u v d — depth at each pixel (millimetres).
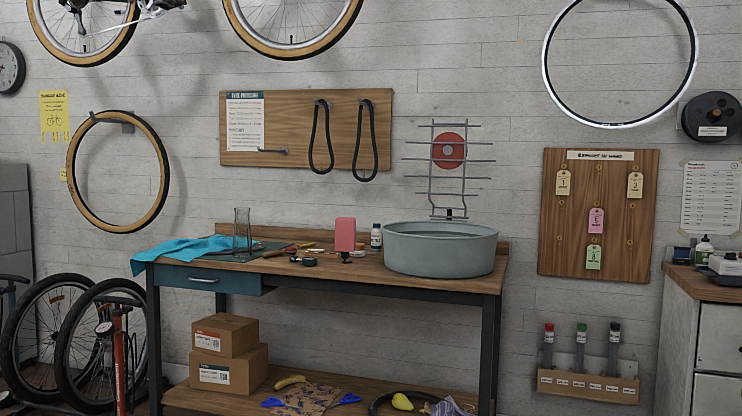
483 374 1928
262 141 2708
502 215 2424
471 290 1873
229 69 2741
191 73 2807
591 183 2285
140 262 2318
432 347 2583
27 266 3185
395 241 1992
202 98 2804
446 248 1906
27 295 2593
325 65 2591
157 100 2884
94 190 3068
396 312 2618
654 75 2190
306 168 2676
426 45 2443
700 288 1789
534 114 2339
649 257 2249
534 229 2390
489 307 1896
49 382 3035
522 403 2486
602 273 2309
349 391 2508
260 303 2831
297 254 2334
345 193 2630
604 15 2220
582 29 2249
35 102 3125
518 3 2311
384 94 2503
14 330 2559
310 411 2304
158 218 2961
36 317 3297
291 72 2646
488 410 1936
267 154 2709
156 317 2333
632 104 2224
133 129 2941
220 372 2461
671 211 2224
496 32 2350
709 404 1831
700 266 2106
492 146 2405
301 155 2656
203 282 2228
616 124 2157
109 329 2313
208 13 2743
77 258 3156
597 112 2266
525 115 2350
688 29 2057
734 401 1807
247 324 2510
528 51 2320
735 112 2034
